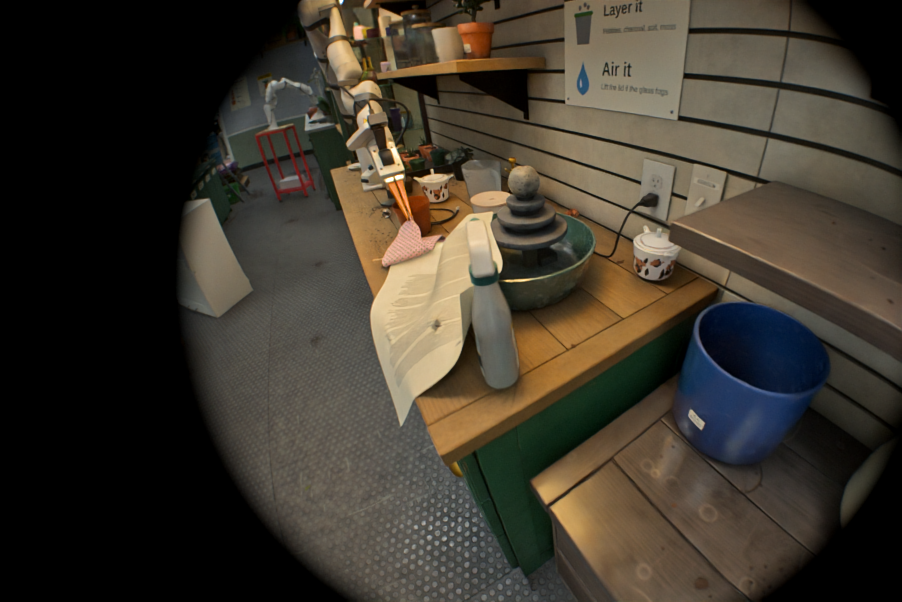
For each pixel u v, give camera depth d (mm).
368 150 793
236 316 1995
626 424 574
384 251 833
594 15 668
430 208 1067
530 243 595
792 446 517
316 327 1905
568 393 505
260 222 3383
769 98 468
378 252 829
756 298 611
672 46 559
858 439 508
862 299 248
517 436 490
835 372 521
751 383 614
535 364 513
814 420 553
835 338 506
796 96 434
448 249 621
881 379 455
